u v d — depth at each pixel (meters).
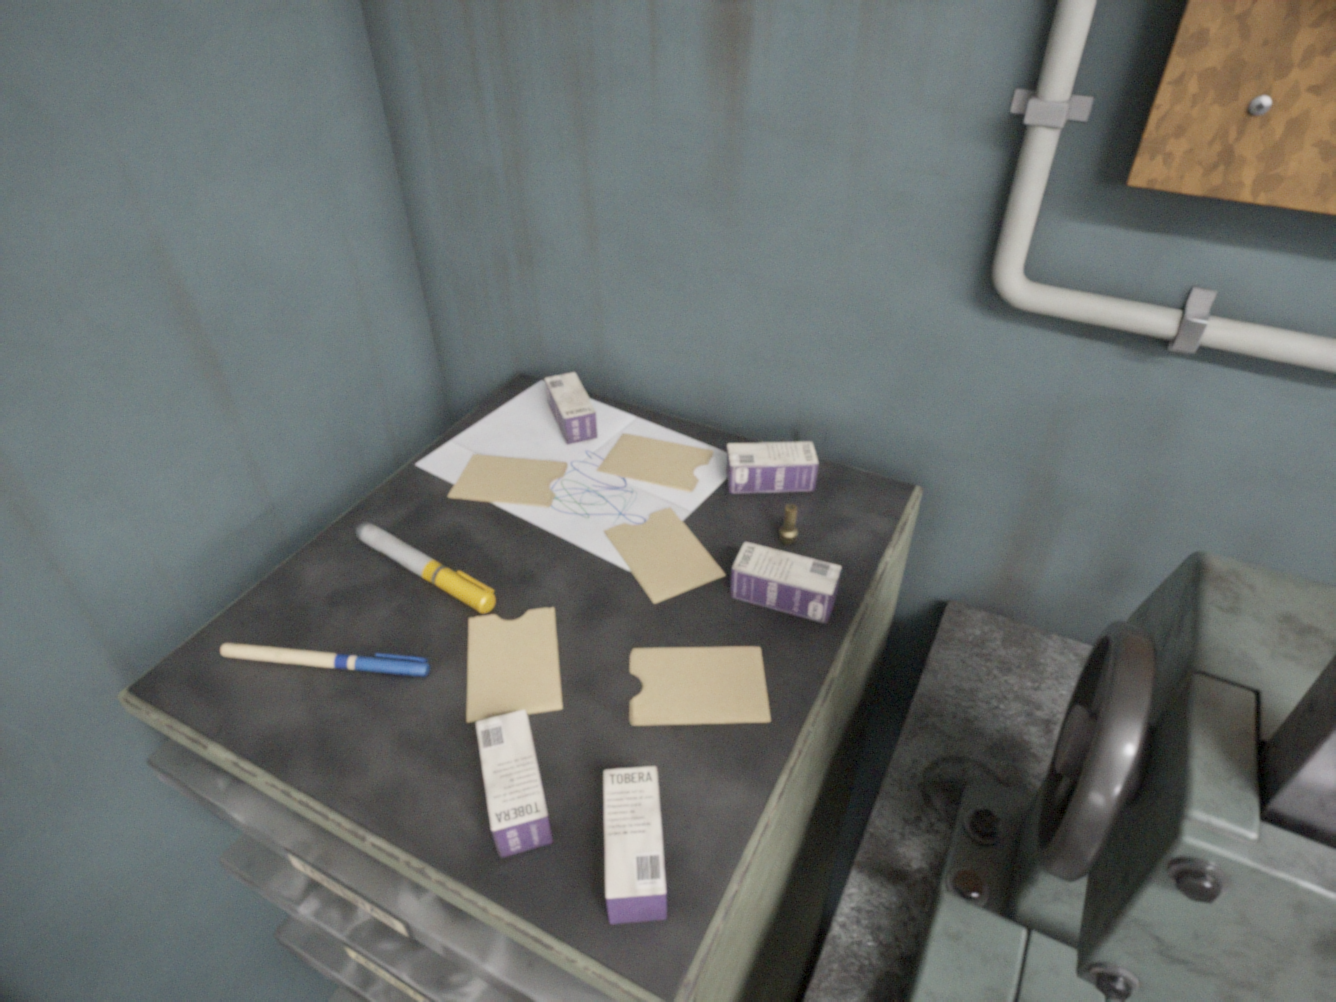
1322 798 0.236
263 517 0.779
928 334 0.642
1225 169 0.463
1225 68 0.438
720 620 0.592
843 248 0.635
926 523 0.747
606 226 0.724
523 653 0.567
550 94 0.676
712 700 0.536
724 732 0.521
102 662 0.675
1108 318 0.553
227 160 0.646
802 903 0.851
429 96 0.733
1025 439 0.655
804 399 0.731
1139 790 0.304
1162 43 0.475
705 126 0.630
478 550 0.650
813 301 0.672
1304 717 0.242
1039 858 0.311
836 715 0.624
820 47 0.560
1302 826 0.245
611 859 0.428
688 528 0.667
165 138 0.599
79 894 0.720
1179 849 0.247
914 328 0.645
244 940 0.928
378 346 0.846
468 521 0.677
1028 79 0.515
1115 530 0.664
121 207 0.586
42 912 0.693
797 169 0.616
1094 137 0.516
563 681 0.552
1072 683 0.693
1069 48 0.479
